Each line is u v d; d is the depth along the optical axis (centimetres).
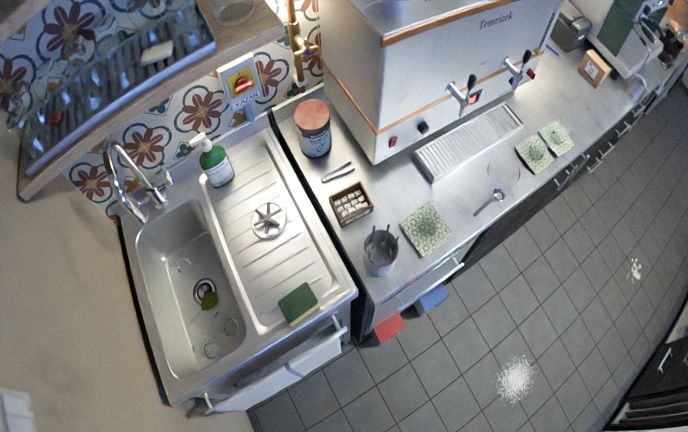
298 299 89.0
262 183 106.7
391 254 93.1
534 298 178.4
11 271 45.4
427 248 95.4
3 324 38.7
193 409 102.5
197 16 66.9
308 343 156.0
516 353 167.8
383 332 158.7
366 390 165.6
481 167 105.8
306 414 162.0
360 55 76.0
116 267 94.0
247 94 90.9
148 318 90.9
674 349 131.4
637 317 168.1
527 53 83.0
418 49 71.1
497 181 103.7
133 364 79.4
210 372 85.2
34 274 52.6
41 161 52.9
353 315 144.0
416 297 122.0
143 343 90.8
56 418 42.6
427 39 69.9
